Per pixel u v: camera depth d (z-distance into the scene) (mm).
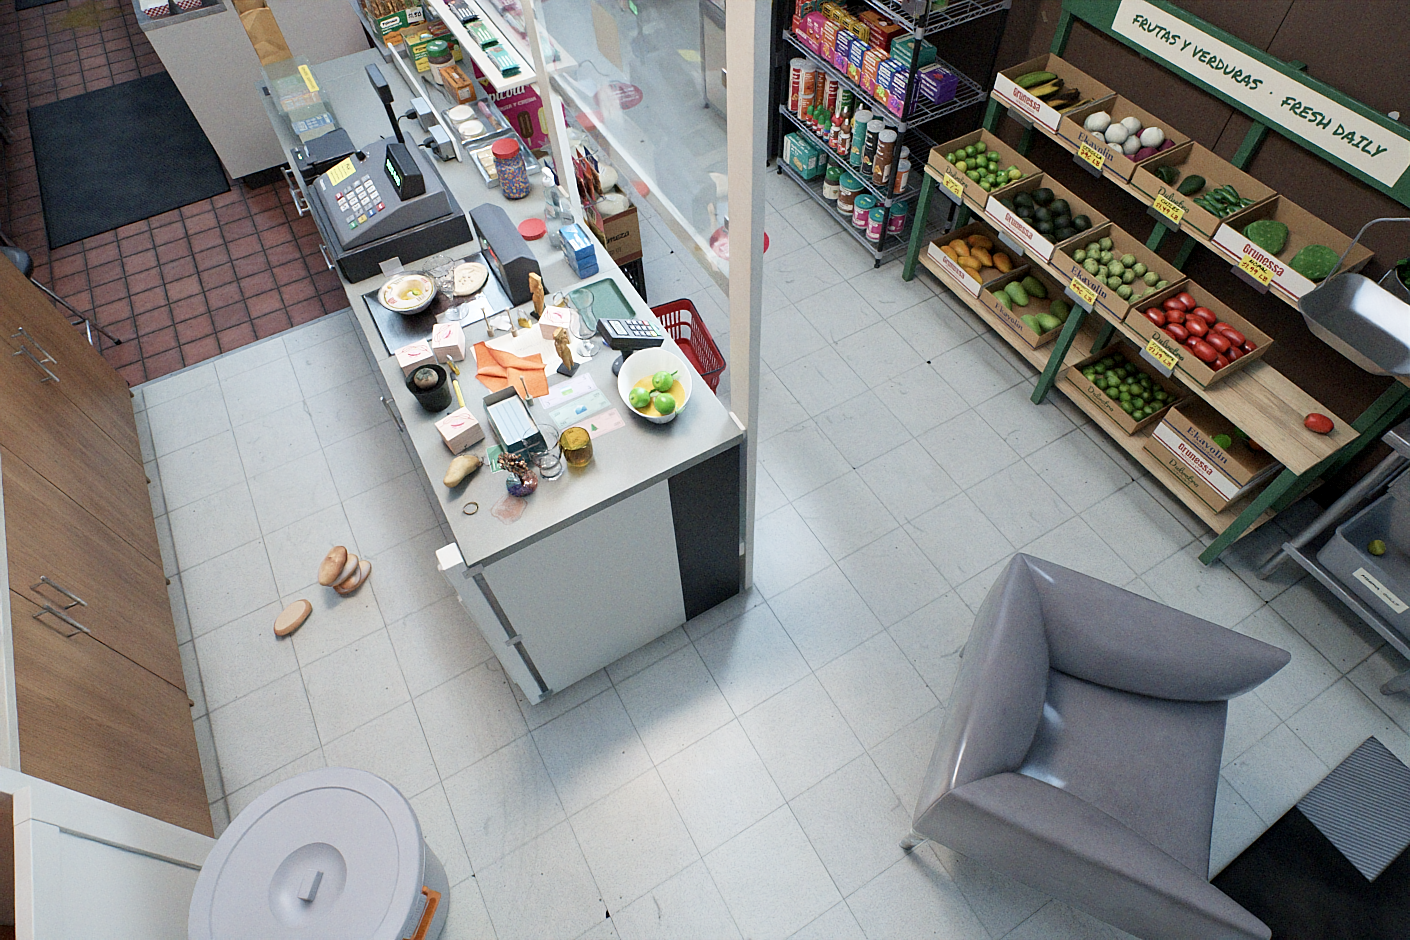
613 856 2401
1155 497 3089
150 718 2349
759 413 3368
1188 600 2839
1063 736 2094
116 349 3663
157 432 3377
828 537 3017
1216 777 2083
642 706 2661
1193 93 2814
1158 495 3094
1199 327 2649
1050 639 2142
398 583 2943
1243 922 1649
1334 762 2513
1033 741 2105
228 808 2502
